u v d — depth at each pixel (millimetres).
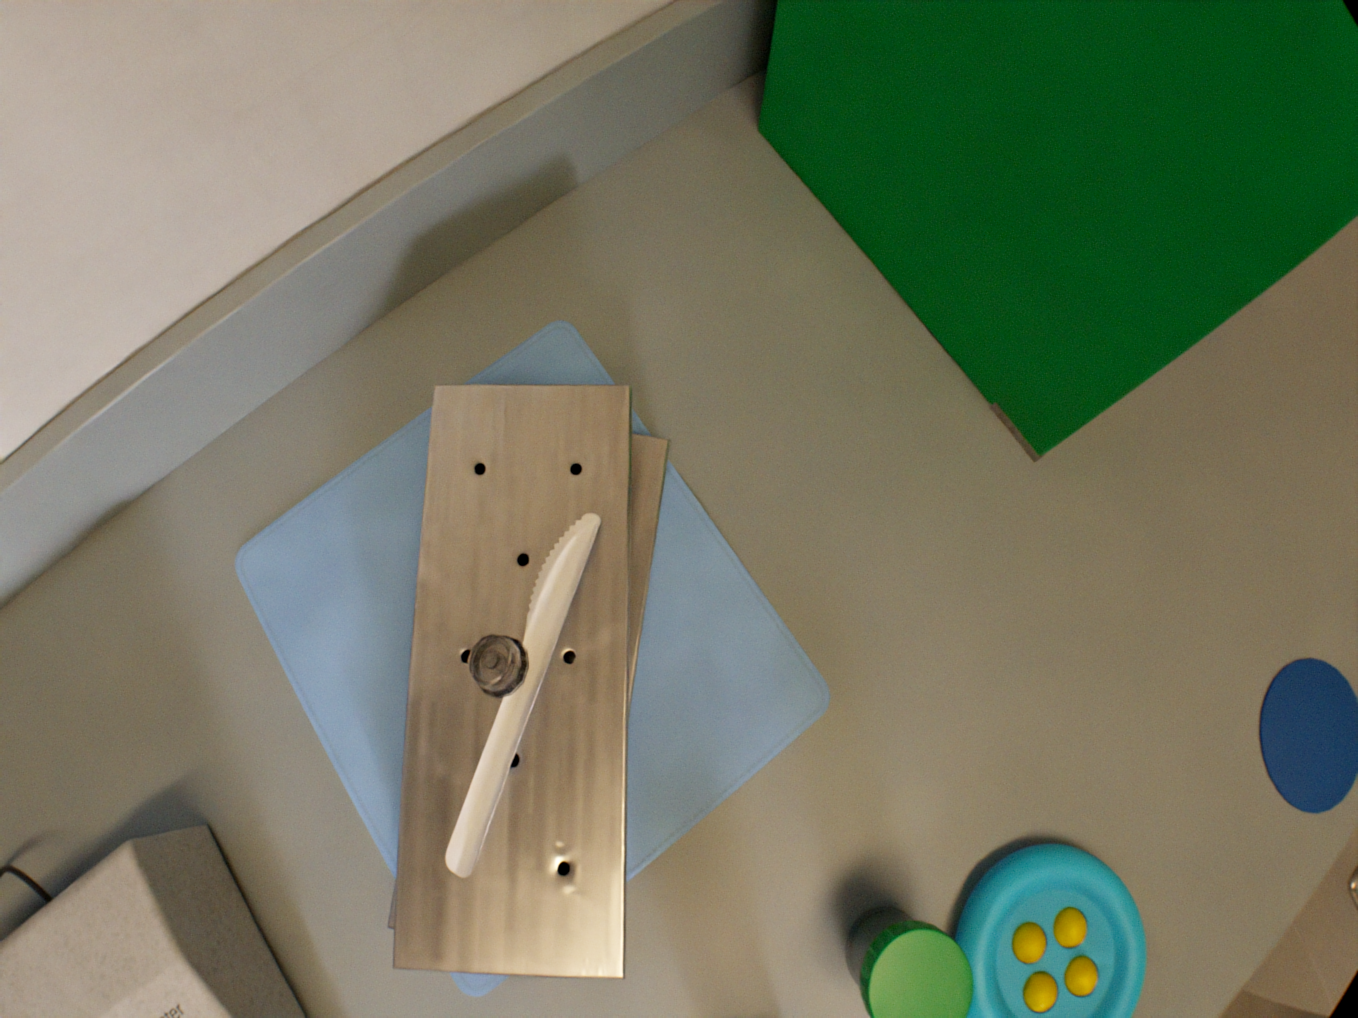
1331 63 176
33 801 378
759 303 458
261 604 407
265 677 399
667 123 488
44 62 229
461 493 343
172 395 384
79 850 372
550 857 302
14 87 227
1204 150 236
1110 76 253
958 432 436
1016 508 423
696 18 423
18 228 271
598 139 456
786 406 440
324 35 305
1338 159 192
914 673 399
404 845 303
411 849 302
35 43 221
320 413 440
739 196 479
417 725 316
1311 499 424
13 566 388
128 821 377
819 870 373
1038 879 352
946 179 364
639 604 368
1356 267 471
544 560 335
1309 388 444
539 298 460
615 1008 356
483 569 334
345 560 414
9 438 346
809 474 429
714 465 431
